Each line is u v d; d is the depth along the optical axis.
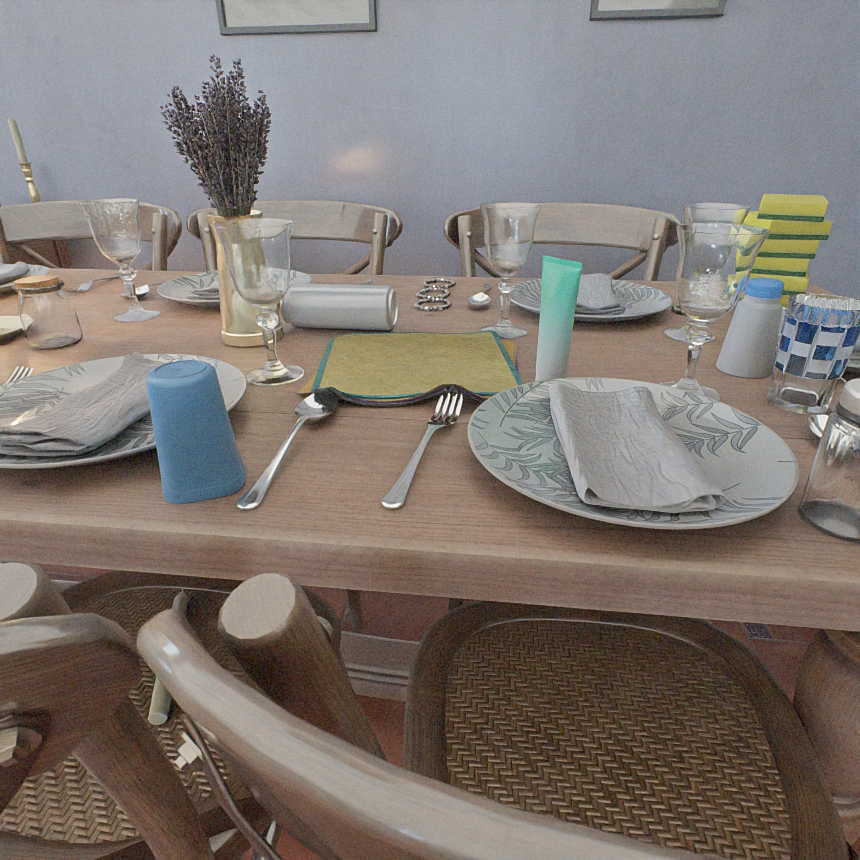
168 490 0.443
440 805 0.129
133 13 1.657
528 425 0.547
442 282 1.140
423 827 0.127
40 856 0.502
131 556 0.430
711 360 0.728
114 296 1.050
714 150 1.638
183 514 0.432
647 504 0.410
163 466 0.437
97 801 0.545
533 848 0.121
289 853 0.916
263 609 0.210
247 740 0.151
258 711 0.157
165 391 0.411
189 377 0.416
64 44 1.716
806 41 1.500
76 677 0.213
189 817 0.396
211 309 0.964
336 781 0.137
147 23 1.665
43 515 0.432
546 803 0.540
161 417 0.420
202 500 0.449
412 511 0.434
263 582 0.219
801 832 0.517
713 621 1.353
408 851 0.130
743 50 1.525
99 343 0.803
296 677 0.219
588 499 0.412
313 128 1.739
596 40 1.554
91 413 0.532
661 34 1.530
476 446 0.477
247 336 0.775
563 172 1.711
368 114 1.703
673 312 0.933
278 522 0.422
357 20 1.593
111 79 1.745
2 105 1.818
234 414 0.591
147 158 1.839
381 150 1.744
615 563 0.382
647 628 0.737
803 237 0.886
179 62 1.701
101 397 0.573
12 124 1.759
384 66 1.642
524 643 0.714
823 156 1.612
